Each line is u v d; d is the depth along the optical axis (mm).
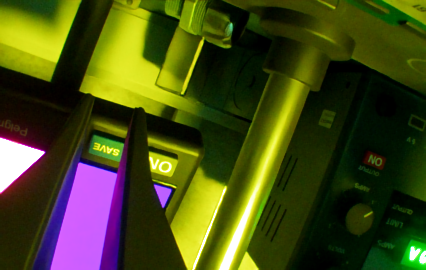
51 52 507
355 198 353
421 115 358
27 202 102
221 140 603
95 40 205
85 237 213
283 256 378
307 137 421
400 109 354
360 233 343
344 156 350
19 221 98
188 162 200
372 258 364
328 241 356
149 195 117
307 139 419
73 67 202
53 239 124
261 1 233
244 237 244
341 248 359
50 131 185
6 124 181
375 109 350
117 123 189
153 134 193
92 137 184
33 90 181
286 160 450
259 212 247
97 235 213
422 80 254
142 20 518
